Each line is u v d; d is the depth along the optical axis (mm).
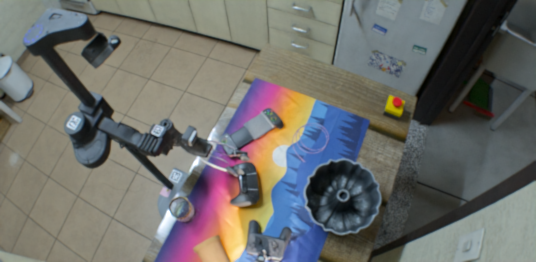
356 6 1542
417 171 1963
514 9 1712
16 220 1867
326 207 1123
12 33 2277
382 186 1165
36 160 2067
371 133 1258
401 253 1209
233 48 2420
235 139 1249
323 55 2061
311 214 1032
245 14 2003
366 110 1303
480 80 2233
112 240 1822
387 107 1245
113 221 1874
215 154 1238
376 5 1481
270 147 1244
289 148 1240
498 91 2215
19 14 2270
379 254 1550
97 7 2558
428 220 1826
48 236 1825
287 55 1432
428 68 1684
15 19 2249
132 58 2427
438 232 919
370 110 1302
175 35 2509
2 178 2008
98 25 2634
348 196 1054
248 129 1262
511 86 2237
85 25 679
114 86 2316
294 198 1157
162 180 1656
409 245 1152
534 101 2173
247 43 2267
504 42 1430
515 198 553
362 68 1935
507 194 586
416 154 2013
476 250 624
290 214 1133
